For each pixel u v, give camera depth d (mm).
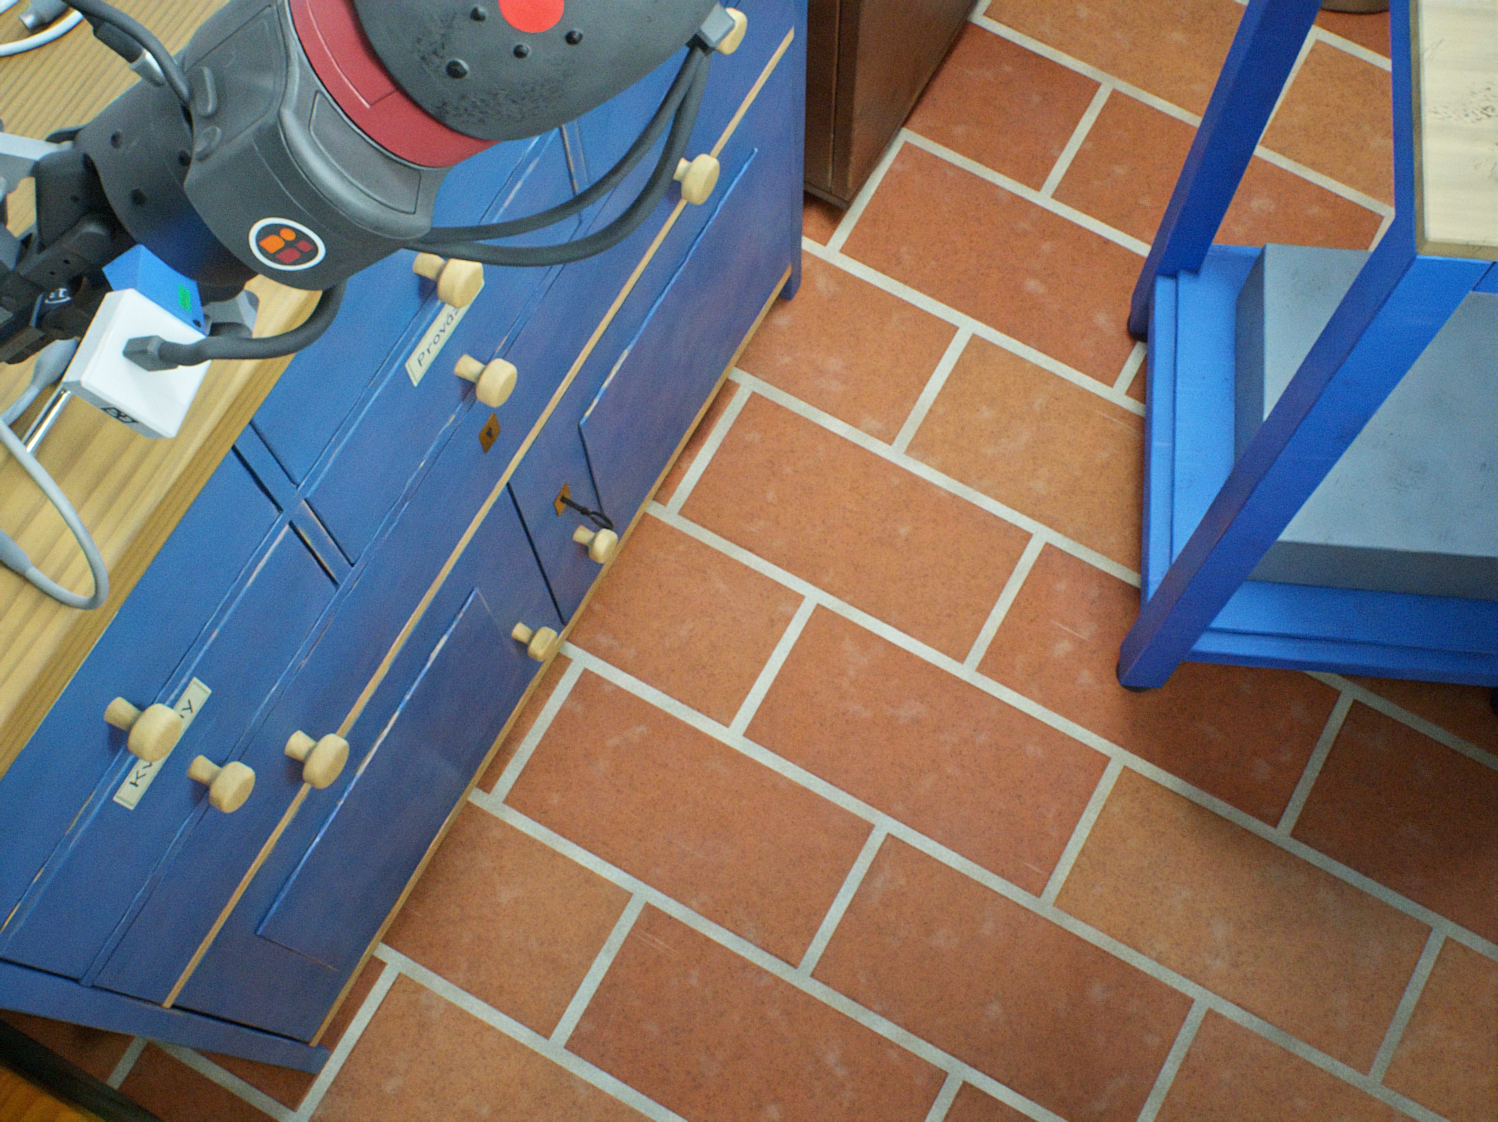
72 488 749
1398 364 950
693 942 1540
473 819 1572
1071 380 1701
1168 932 1541
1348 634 1467
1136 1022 1519
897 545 1649
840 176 1662
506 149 950
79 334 687
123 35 584
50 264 649
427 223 581
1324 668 1491
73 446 754
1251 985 1527
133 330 588
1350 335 941
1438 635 1467
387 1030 1517
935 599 1633
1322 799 1577
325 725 1119
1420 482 1400
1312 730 1595
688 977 1531
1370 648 1476
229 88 571
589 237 636
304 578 980
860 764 1587
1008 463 1673
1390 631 1468
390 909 1462
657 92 1116
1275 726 1597
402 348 952
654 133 600
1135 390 1696
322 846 1214
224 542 870
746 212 1415
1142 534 1540
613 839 1567
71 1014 974
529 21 526
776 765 1588
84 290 674
